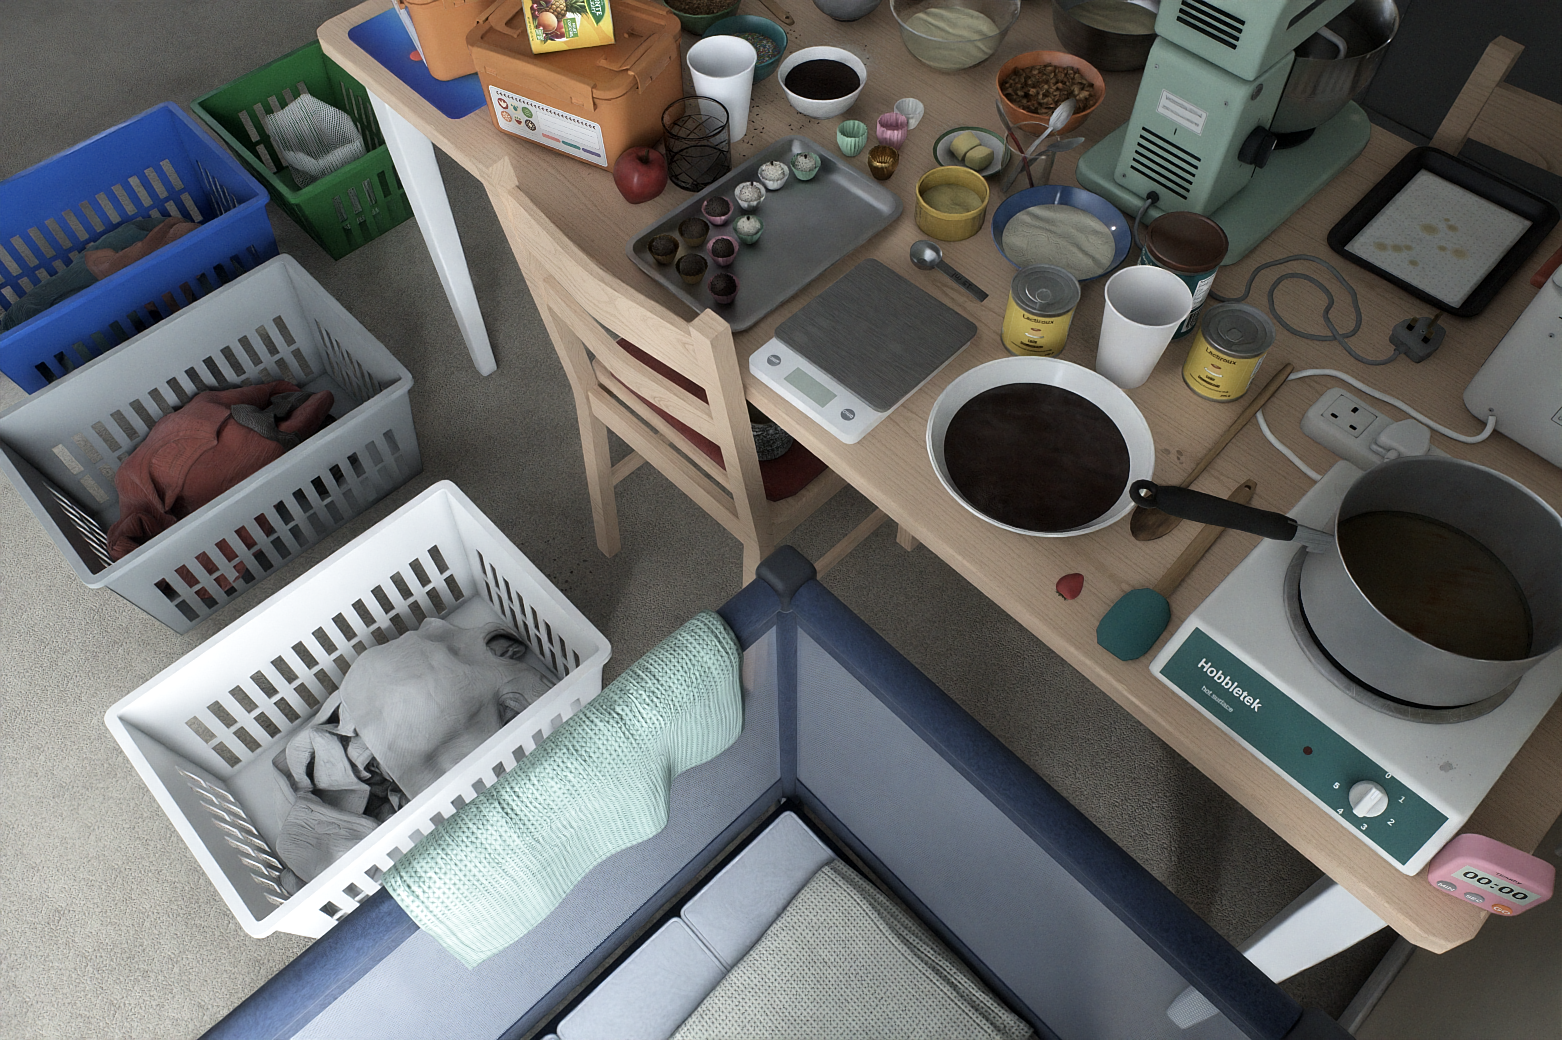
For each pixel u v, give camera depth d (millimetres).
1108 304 1189
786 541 2059
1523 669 912
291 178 2609
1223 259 1351
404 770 1671
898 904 1708
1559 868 1296
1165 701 1070
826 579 2015
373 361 2007
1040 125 1455
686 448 1613
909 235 1414
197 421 2008
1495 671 902
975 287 1356
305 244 2496
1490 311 1329
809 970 1511
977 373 1243
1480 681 919
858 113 1543
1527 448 1204
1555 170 1431
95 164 2306
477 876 1022
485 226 2518
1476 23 2204
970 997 1494
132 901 1729
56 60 2871
